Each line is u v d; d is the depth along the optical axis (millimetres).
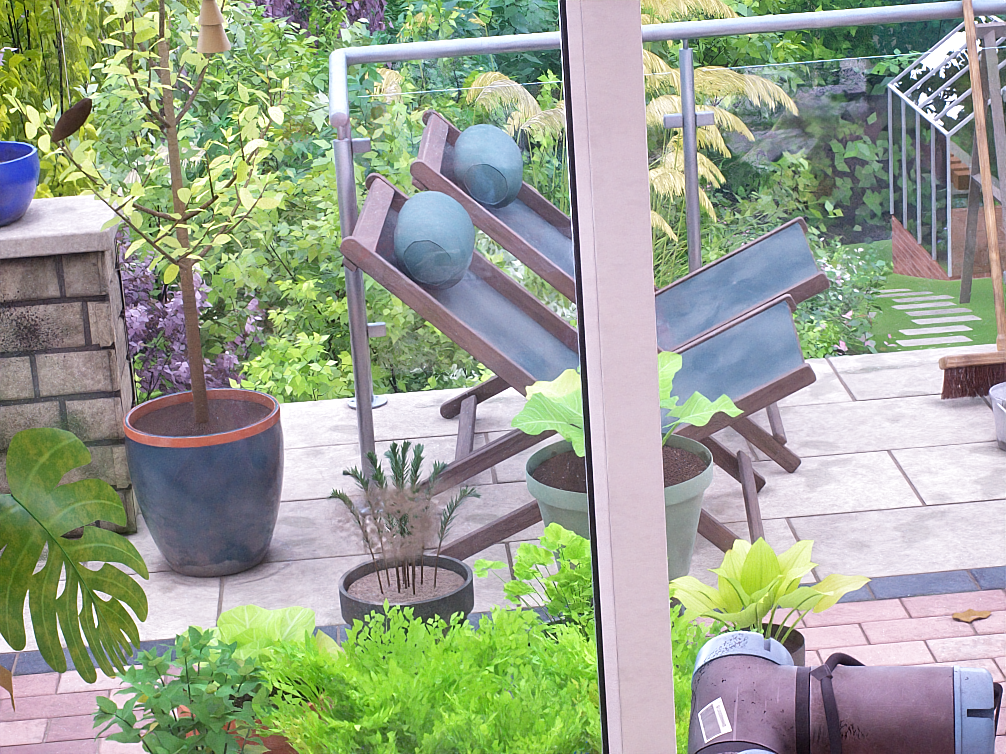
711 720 1469
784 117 27465
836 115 27806
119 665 2916
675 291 5895
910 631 4659
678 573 4315
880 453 5607
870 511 5277
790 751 1468
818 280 5407
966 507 5255
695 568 5025
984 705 1451
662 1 12270
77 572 2860
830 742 1455
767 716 1468
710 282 5828
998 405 5514
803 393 6056
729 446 5719
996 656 4533
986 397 5936
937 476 5441
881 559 5008
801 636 4066
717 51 15757
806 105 27741
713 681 1491
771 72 13920
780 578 3967
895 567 4963
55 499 2861
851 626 4702
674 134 14534
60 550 2840
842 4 28801
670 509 4226
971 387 5879
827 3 17408
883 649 4588
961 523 5169
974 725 1449
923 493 5346
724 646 1508
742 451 5395
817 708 1466
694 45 15387
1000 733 4232
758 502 5135
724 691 1481
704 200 9014
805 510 5296
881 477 5458
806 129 27471
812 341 7708
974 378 5864
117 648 2921
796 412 5920
